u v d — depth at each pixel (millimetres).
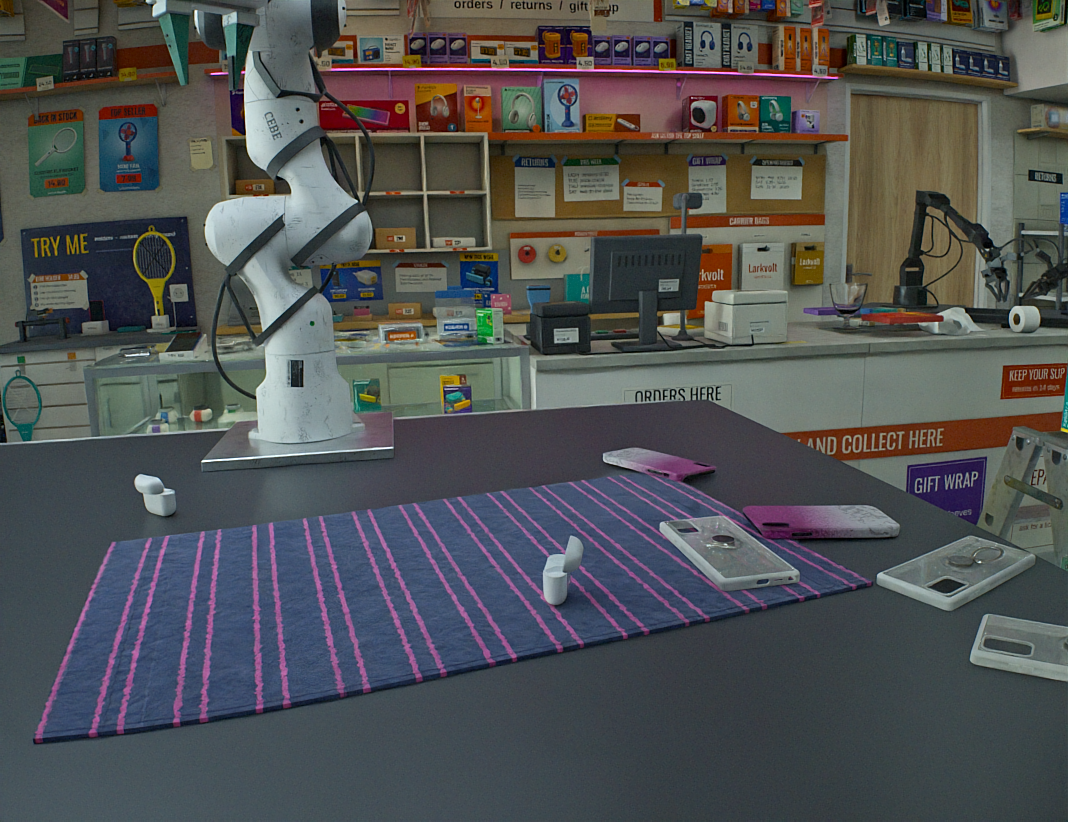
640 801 451
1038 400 2484
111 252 3762
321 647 632
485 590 729
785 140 4135
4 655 610
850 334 2518
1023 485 1827
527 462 1173
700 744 502
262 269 1209
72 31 3526
